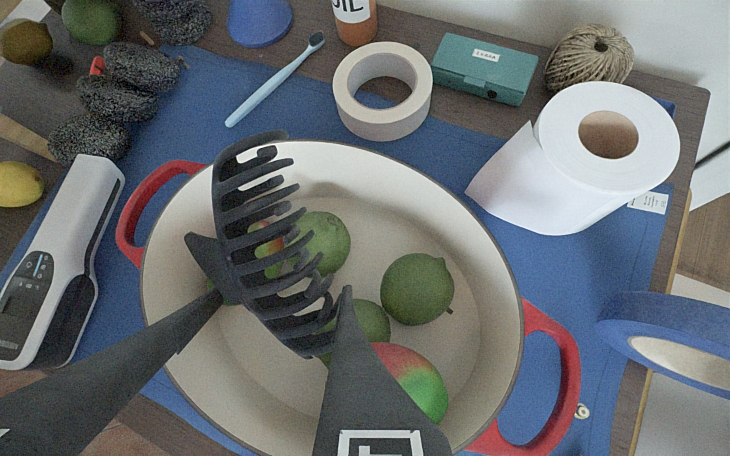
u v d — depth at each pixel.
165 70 0.433
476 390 0.278
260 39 0.482
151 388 0.360
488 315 0.305
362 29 0.448
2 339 0.332
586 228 0.368
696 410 0.637
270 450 0.231
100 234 0.390
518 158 0.312
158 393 0.357
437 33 0.468
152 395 0.357
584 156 0.280
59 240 0.356
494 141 0.409
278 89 0.462
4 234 0.436
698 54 0.402
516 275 0.360
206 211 0.331
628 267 0.351
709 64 0.406
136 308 0.388
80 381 0.104
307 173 0.344
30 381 1.146
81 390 0.101
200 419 0.346
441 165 0.406
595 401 0.319
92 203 0.376
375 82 0.453
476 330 0.335
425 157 0.411
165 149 0.451
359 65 0.421
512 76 0.406
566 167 0.278
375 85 0.452
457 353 0.337
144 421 0.352
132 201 0.303
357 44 0.468
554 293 0.352
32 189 0.421
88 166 0.383
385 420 0.085
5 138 0.465
